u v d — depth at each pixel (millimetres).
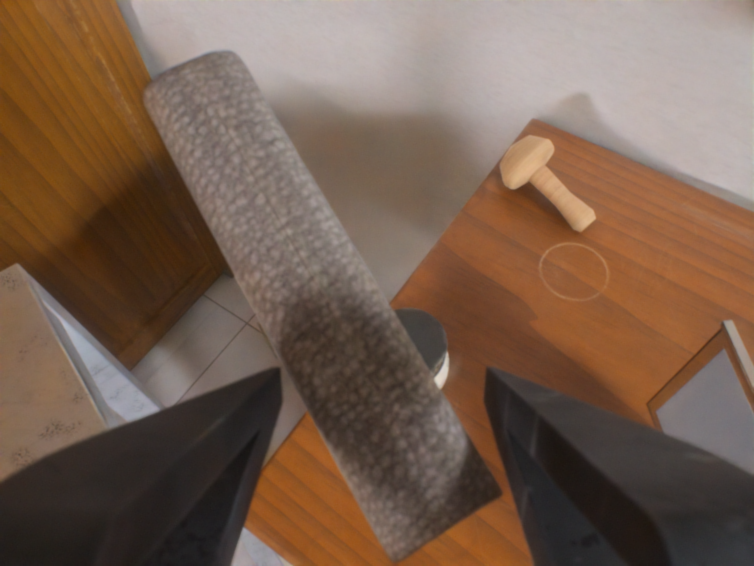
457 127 671
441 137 700
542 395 118
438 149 719
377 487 123
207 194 142
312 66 741
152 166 1076
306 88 783
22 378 482
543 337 462
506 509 400
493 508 401
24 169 863
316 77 753
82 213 989
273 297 134
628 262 493
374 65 675
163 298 1286
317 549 392
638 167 542
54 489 76
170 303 1307
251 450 124
